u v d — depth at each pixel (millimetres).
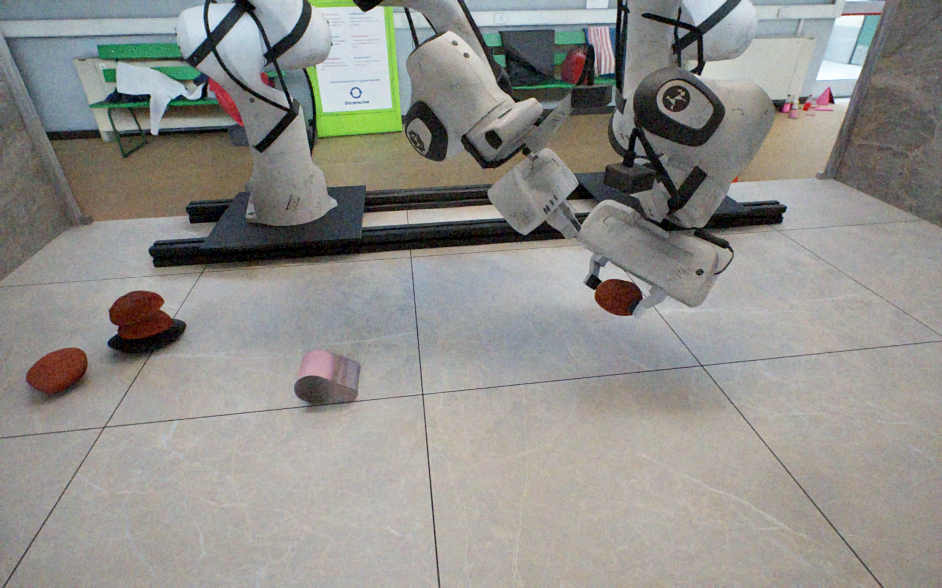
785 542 489
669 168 644
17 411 649
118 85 4087
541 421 626
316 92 4620
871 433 604
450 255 1004
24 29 4348
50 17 4382
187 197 3538
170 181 3826
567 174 741
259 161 972
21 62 4514
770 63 5374
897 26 1151
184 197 3539
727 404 648
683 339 764
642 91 635
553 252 1011
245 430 618
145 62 4472
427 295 878
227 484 552
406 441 601
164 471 567
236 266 974
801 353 733
